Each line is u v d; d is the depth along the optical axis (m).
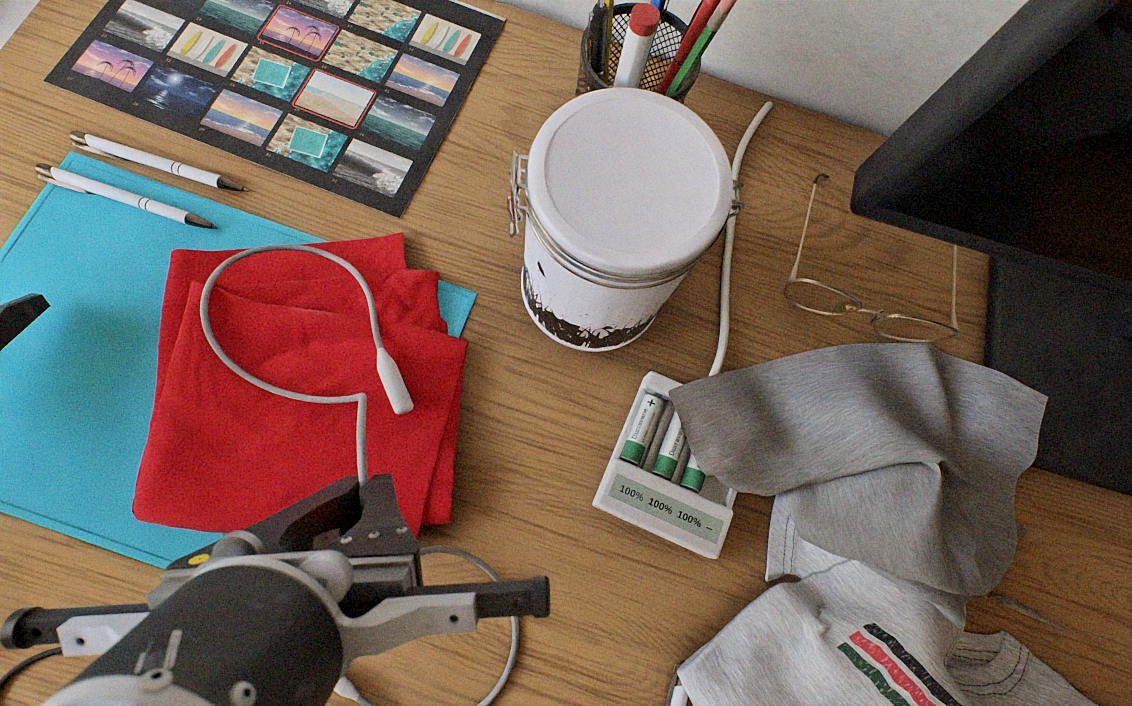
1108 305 0.455
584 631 0.367
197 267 0.397
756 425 0.391
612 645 0.367
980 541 0.395
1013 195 0.289
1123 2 0.194
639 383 0.416
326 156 0.440
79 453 0.367
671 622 0.374
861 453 0.373
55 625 0.186
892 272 0.461
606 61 0.410
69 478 0.362
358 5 0.481
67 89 0.435
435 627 0.178
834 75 0.484
